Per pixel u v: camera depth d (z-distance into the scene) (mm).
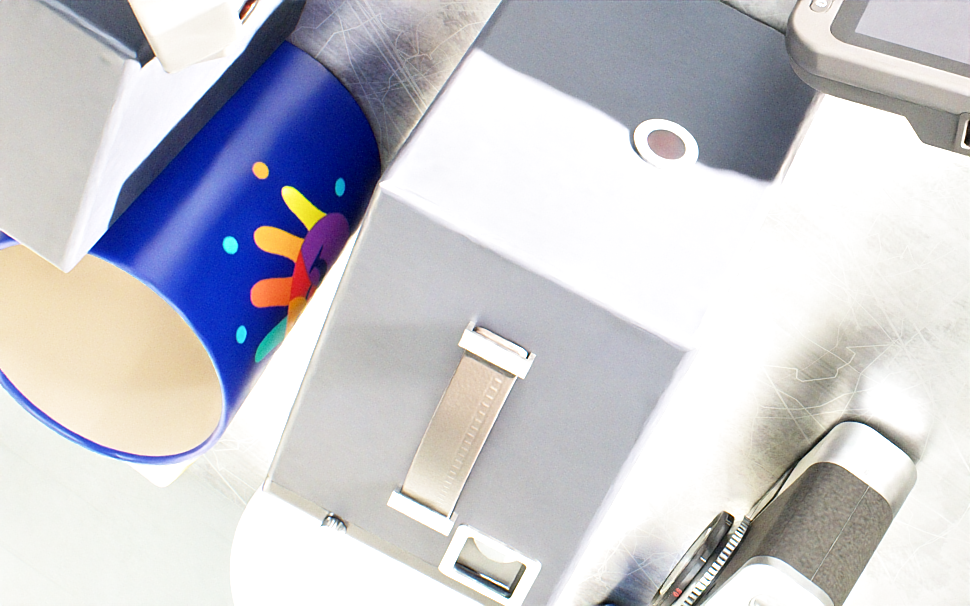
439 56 698
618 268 581
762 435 755
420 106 711
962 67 572
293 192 684
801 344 727
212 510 875
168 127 612
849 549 704
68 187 582
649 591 816
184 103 614
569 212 586
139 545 850
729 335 733
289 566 685
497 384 594
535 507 624
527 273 574
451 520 633
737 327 730
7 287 682
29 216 593
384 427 622
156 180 657
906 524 762
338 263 761
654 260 587
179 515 866
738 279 718
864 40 574
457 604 697
